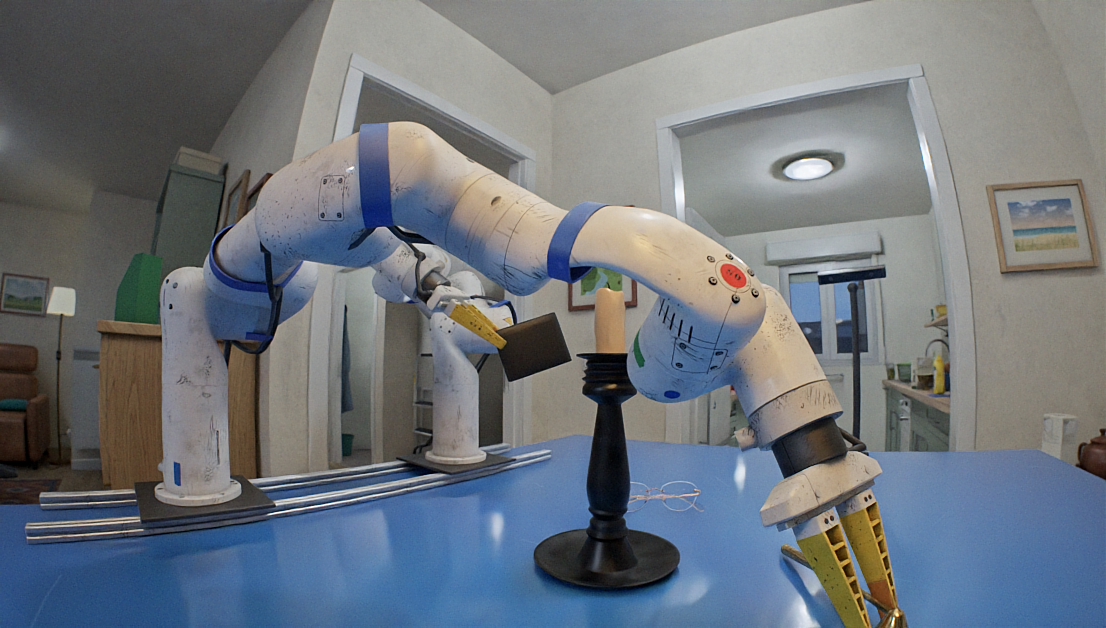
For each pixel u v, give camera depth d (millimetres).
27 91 1202
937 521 430
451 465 797
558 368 2005
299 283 516
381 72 1311
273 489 600
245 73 1704
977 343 1046
